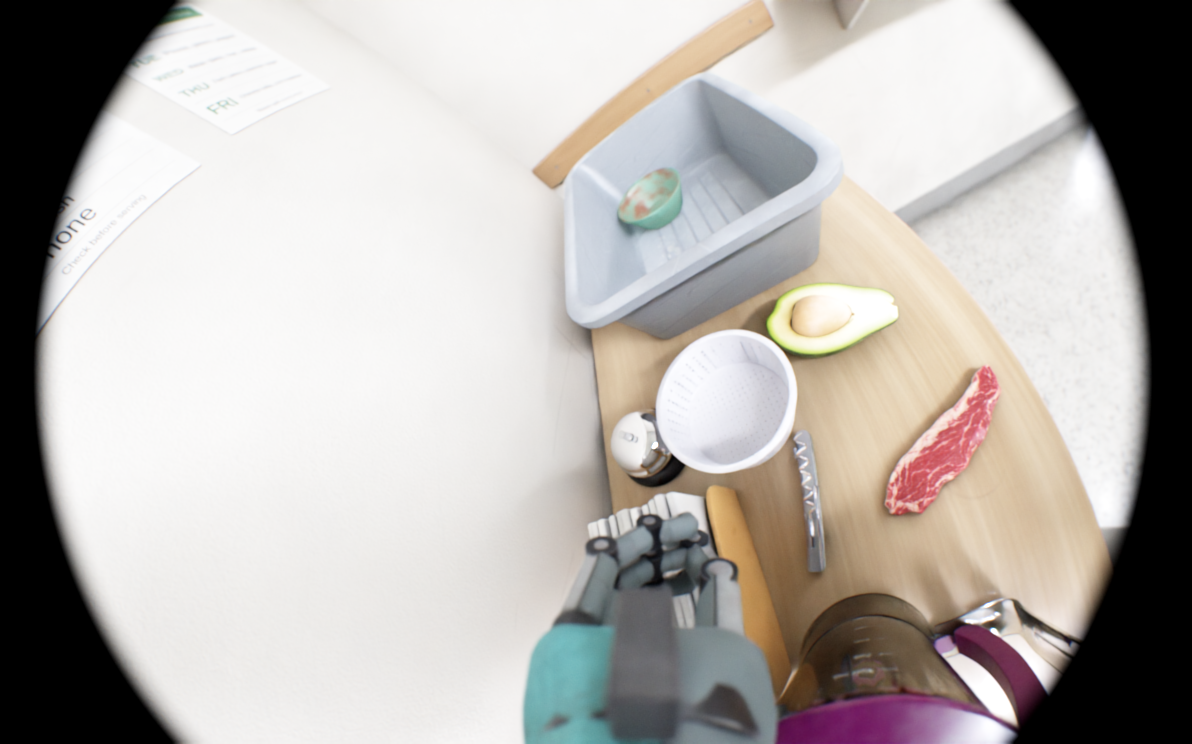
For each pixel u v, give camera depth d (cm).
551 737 5.3
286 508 14.0
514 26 40.7
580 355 48.1
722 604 10.3
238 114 16.5
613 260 43.3
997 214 54.9
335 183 25.1
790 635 19.0
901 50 36.7
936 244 70.6
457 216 39.2
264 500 13.1
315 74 25.9
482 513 25.0
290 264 19.4
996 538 11.5
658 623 5.9
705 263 24.4
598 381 45.6
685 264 24.8
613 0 38.0
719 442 30.1
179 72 10.2
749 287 31.3
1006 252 52.2
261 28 18.7
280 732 7.0
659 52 46.8
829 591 18.7
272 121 19.9
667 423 30.1
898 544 16.6
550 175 67.4
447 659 16.6
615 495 36.4
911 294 21.6
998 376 14.6
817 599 19.0
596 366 47.1
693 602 16.0
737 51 45.5
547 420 36.5
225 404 13.0
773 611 20.4
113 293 7.6
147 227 9.7
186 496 9.4
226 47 14.5
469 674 17.0
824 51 42.2
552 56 46.6
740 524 24.2
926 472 16.5
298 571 12.9
